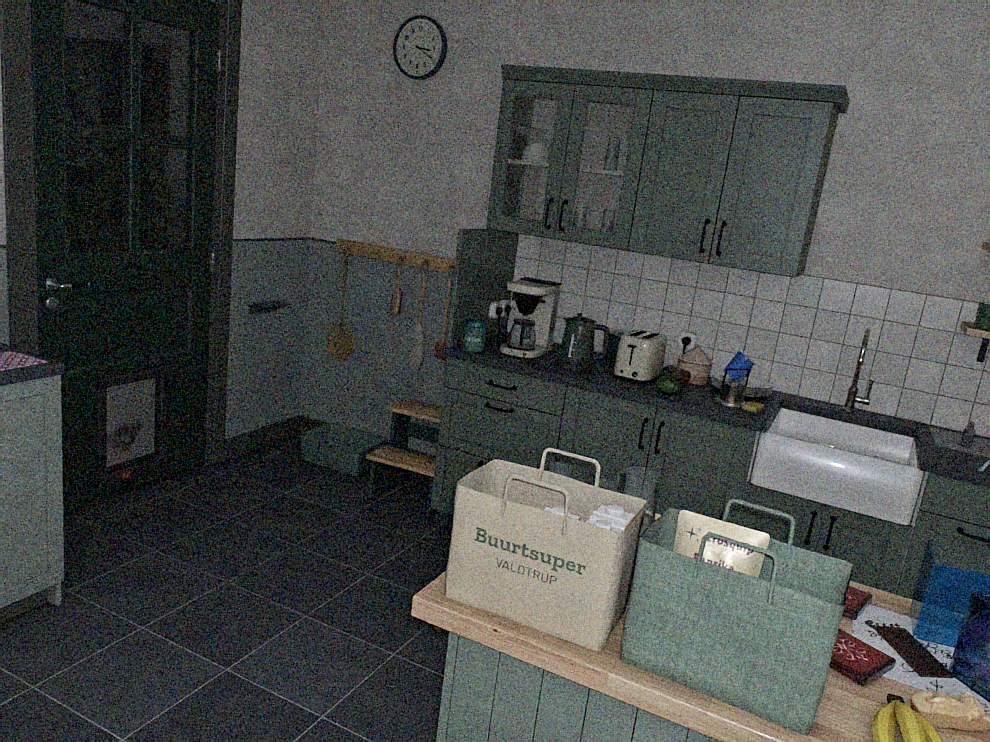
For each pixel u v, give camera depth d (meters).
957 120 3.044
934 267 3.161
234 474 4.111
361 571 3.309
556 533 1.415
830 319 3.359
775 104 3.010
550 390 3.373
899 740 1.285
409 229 4.230
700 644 1.327
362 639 2.842
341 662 2.698
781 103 3.000
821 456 2.901
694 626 1.326
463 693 1.566
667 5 3.449
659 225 3.294
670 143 3.217
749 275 3.477
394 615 3.017
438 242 4.163
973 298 3.119
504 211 3.751
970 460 2.820
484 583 1.497
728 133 3.103
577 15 3.633
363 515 3.827
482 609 1.514
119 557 3.179
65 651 2.576
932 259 3.160
